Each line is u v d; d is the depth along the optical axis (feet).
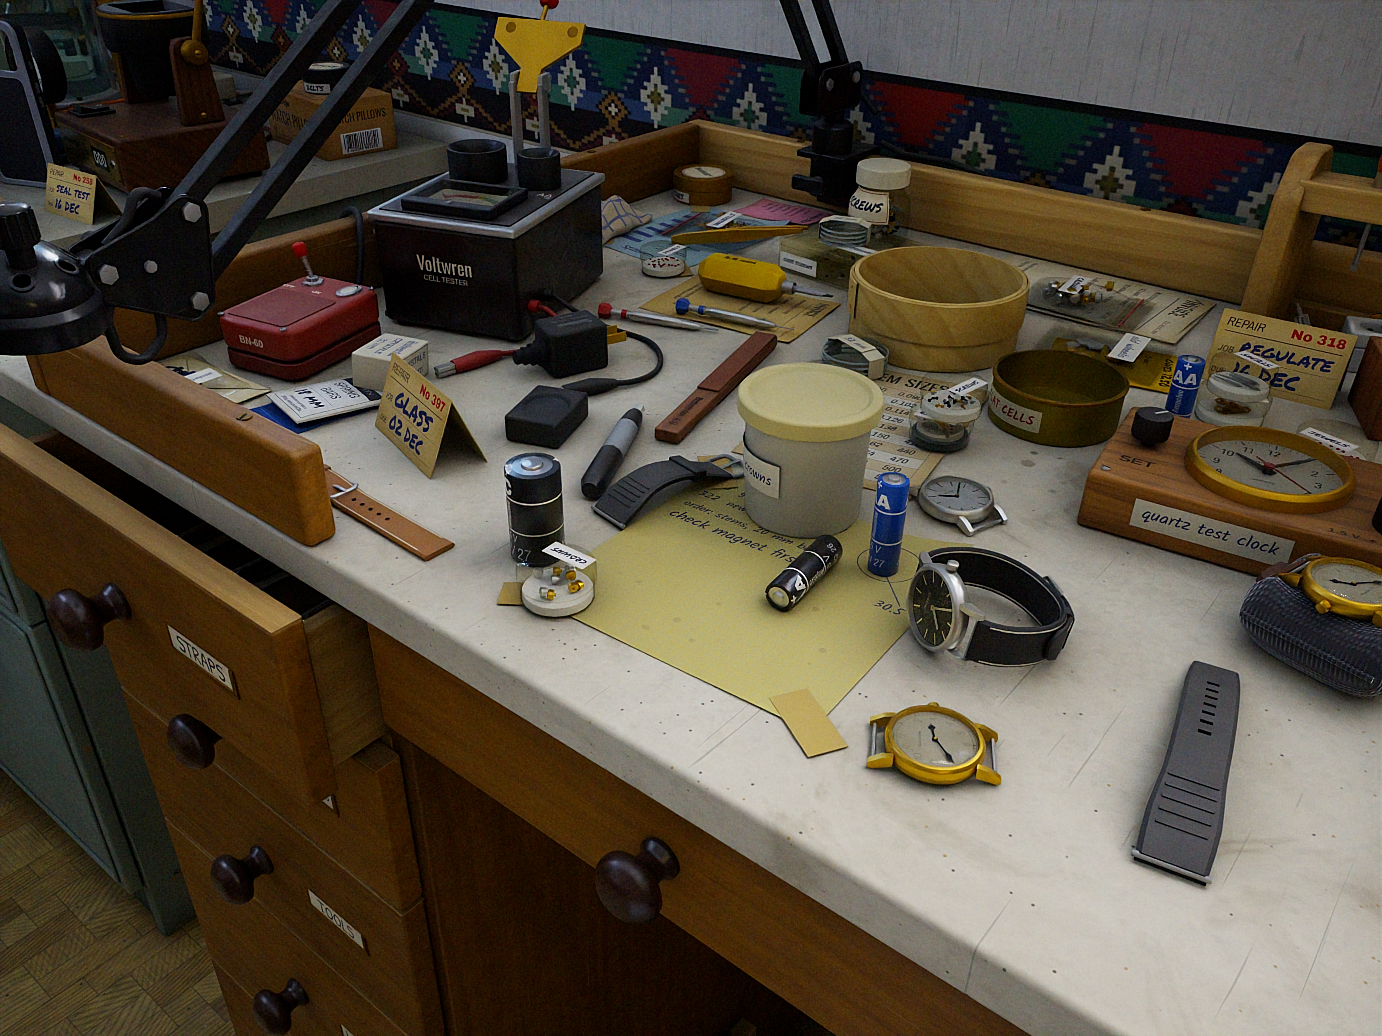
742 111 3.487
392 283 2.505
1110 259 2.858
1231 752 1.352
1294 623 1.525
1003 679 1.544
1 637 4.130
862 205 2.997
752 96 3.442
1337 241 2.613
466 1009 2.504
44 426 3.595
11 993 4.514
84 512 2.051
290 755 1.904
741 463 2.028
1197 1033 1.102
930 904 1.226
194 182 1.761
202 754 2.335
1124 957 1.173
